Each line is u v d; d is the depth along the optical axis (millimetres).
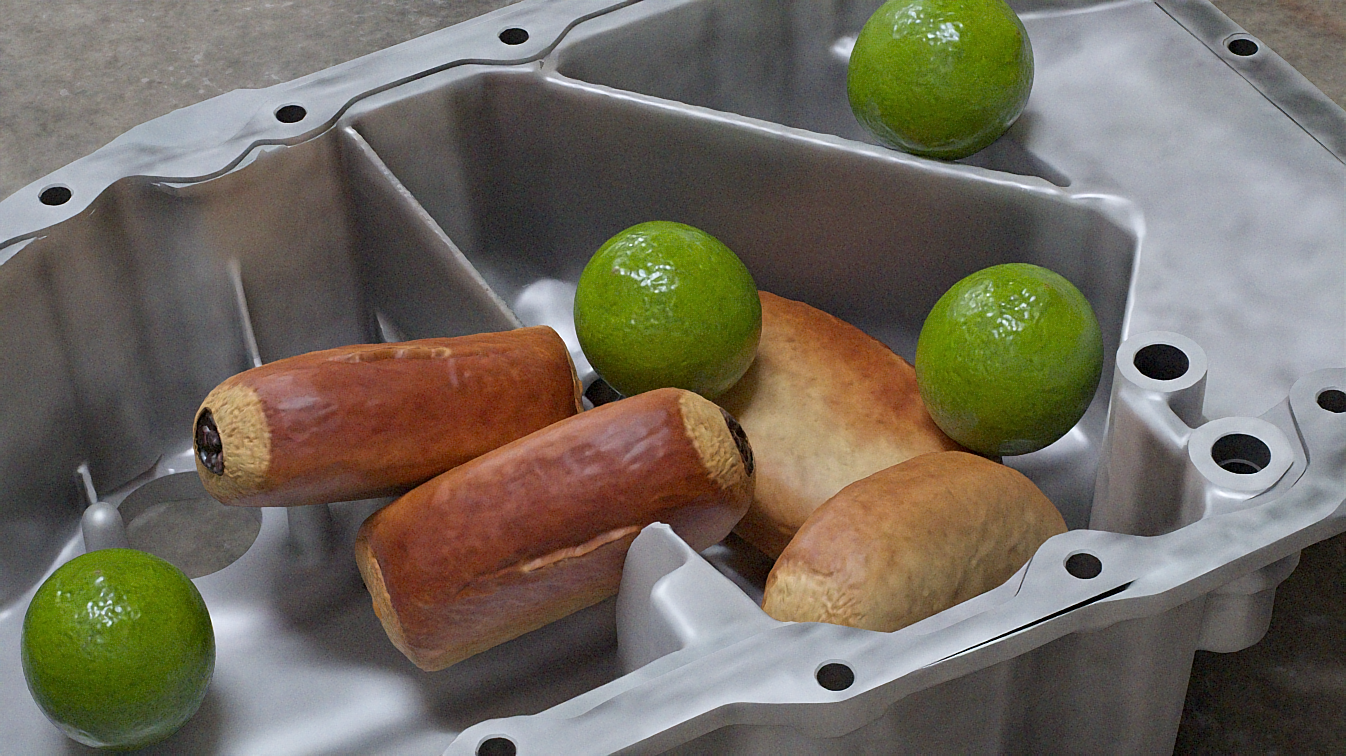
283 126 879
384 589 827
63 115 1078
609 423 803
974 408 845
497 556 806
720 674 718
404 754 849
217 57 1101
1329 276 849
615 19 915
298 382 810
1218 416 821
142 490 922
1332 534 755
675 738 709
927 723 755
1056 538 747
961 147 890
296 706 859
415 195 912
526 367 838
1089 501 911
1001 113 883
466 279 894
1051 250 901
